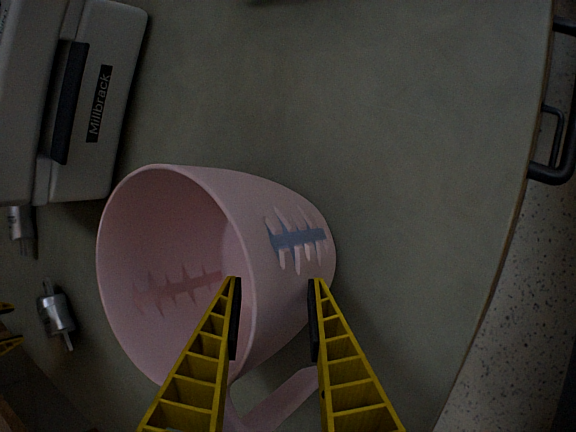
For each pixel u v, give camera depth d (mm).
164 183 180
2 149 207
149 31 264
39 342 402
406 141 183
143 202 185
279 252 151
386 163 189
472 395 1024
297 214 172
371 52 186
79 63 215
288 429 231
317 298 149
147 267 202
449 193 174
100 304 320
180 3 248
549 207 892
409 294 188
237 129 231
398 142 185
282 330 154
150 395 298
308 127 208
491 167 164
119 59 250
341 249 204
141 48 270
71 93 221
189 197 203
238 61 227
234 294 151
